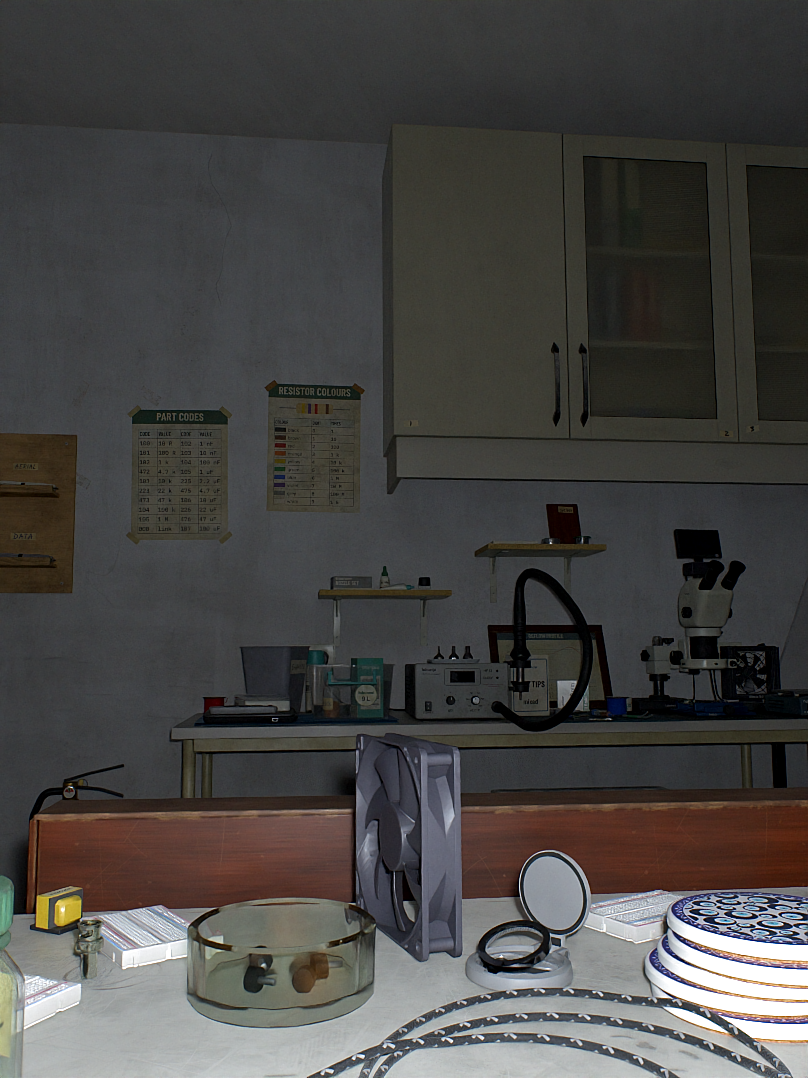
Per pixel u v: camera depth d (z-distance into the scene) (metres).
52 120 3.013
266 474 2.999
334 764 2.926
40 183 3.018
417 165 2.819
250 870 0.751
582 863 0.773
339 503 3.013
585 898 0.523
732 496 3.169
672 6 2.498
